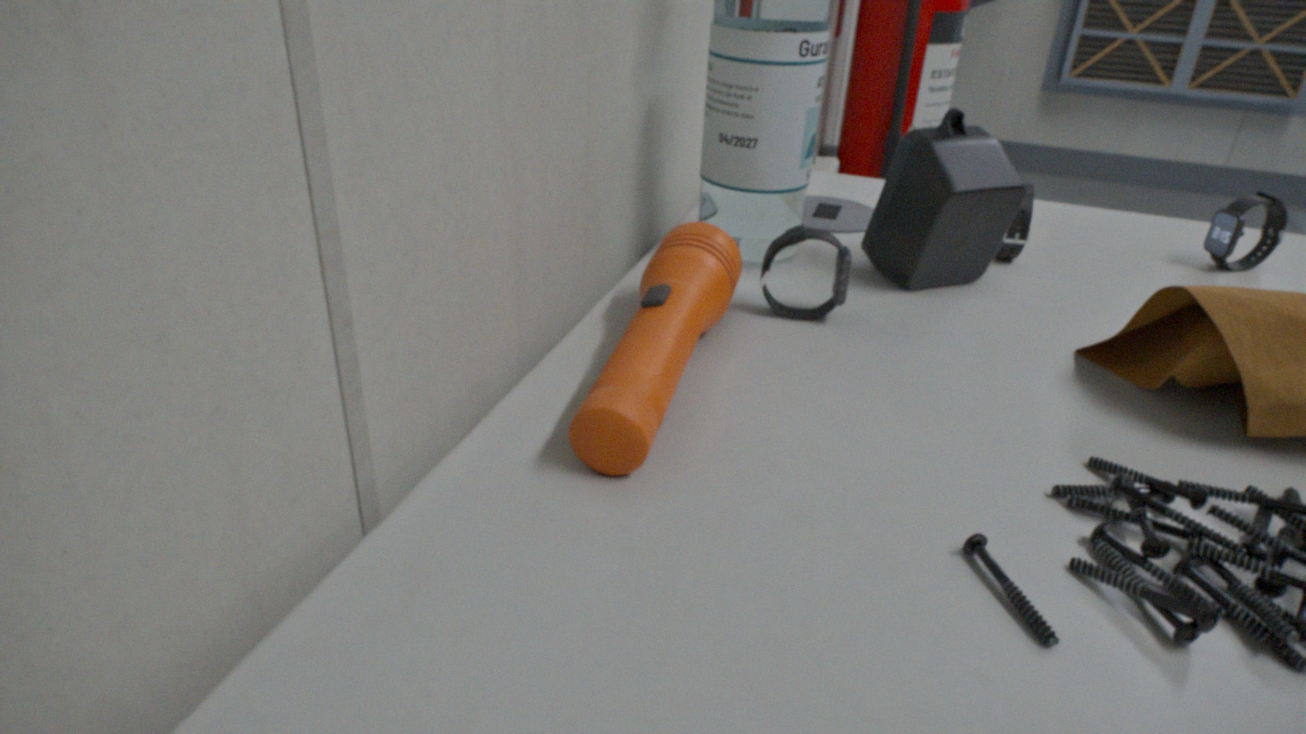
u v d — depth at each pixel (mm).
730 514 293
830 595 261
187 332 207
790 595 260
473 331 347
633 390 308
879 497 306
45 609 185
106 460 192
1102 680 236
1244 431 354
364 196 262
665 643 241
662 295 361
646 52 477
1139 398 378
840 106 1420
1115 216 611
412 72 273
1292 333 336
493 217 344
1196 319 396
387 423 299
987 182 437
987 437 344
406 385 306
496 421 338
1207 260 539
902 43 1105
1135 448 342
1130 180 3446
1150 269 521
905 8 1099
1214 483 323
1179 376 360
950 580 269
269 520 250
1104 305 468
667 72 519
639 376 314
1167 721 225
